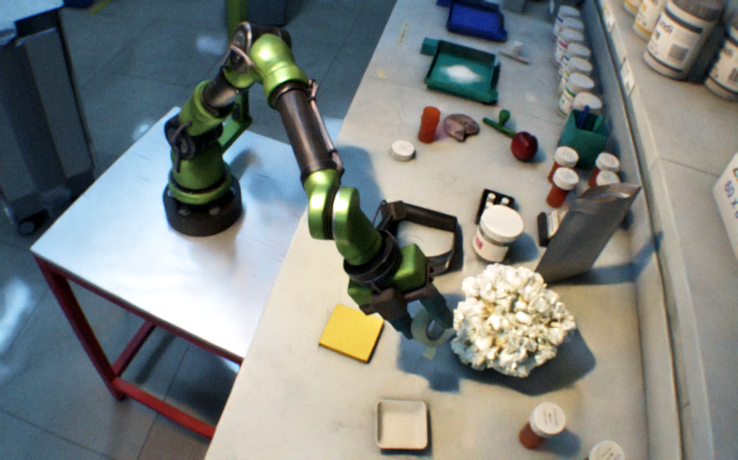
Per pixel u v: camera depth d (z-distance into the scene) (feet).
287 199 3.988
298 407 2.416
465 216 3.353
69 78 5.160
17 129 5.065
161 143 4.244
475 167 3.677
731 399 1.028
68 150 5.710
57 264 3.354
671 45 1.882
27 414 4.900
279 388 2.467
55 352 5.422
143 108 8.350
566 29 4.646
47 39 4.718
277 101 2.209
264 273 3.526
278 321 2.708
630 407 2.575
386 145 3.717
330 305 2.809
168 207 3.605
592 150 3.680
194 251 3.573
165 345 5.698
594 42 5.144
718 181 1.477
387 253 2.026
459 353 2.619
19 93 4.824
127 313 5.890
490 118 4.089
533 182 3.651
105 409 5.103
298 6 11.209
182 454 4.932
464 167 3.662
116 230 3.605
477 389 2.577
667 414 2.342
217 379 5.524
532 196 3.554
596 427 2.487
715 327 1.159
